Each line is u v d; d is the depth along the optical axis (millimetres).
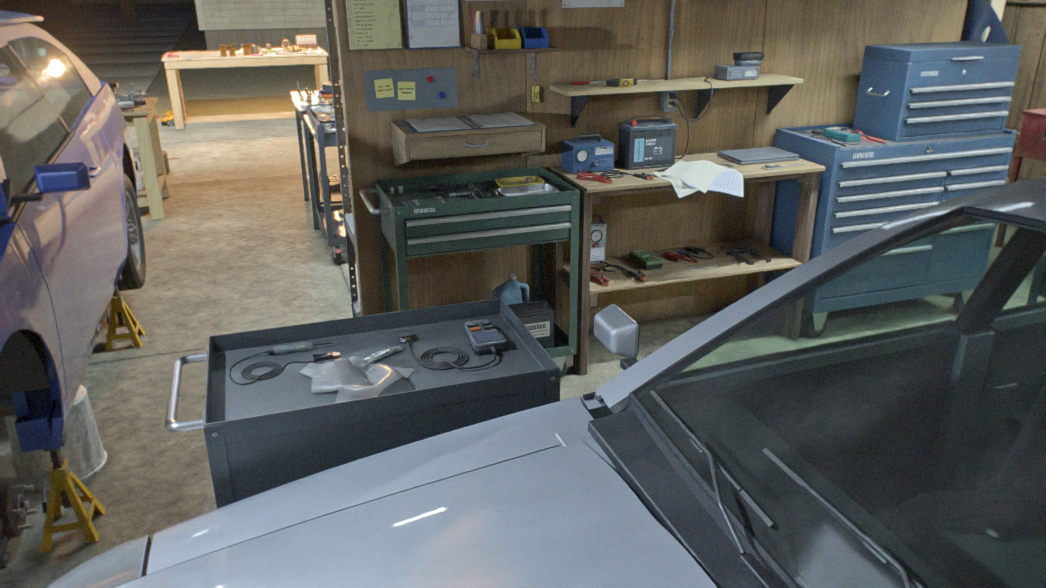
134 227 4610
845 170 3828
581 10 3654
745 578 1242
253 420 1711
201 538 1552
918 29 4269
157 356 4016
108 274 3525
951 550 1896
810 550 1322
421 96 3556
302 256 5396
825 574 1270
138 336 4234
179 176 7464
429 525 1447
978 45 3982
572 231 3485
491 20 3541
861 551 1320
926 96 3885
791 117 4207
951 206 1680
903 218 1706
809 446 2031
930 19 4272
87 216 3188
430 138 3322
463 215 3299
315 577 1356
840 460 2025
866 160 3850
